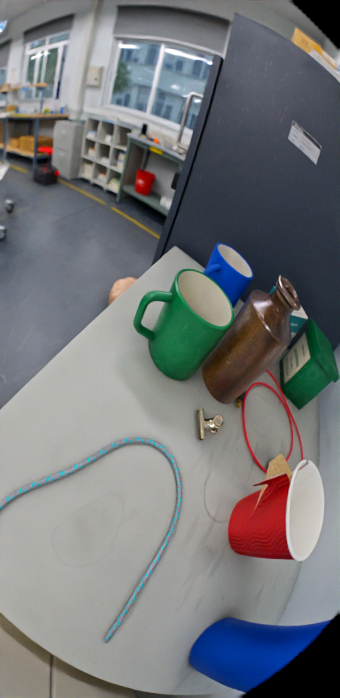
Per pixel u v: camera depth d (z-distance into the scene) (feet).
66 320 4.167
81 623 0.304
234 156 0.955
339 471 0.471
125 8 3.498
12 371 3.335
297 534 0.308
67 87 7.786
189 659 0.185
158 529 0.516
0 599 0.294
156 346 0.827
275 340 0.540
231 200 1.122
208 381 0.838
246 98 0.672
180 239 1.531
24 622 0.267
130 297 1.068
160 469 0.633
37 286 4.527
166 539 0.488
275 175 0.822
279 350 0.555
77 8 4.114
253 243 1.148
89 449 0.635
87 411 0.706
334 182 0.505
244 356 0.652
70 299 4.500
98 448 0.642
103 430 0.680
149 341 0.904
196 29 3.020
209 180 1.157
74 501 0.534
